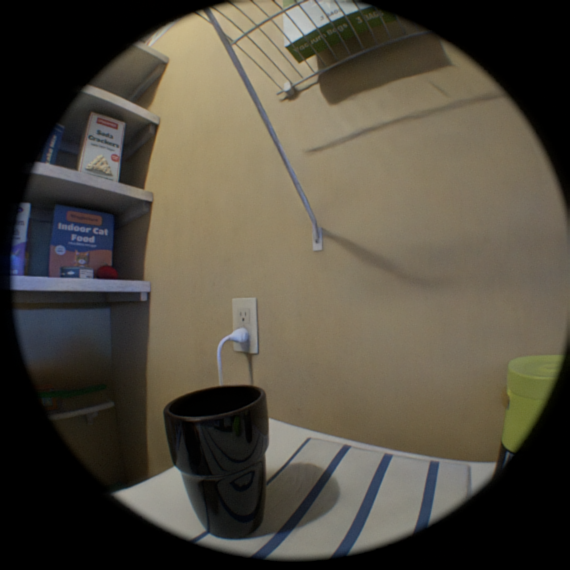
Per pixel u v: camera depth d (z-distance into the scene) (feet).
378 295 1.213
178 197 2.232
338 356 1.313
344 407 1.280
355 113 1.312
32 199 2.077
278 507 0.618
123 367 2.790
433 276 1.080
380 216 1.223
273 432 1.063
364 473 0.744
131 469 2.751
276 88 1.641
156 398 2.334
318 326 1.386
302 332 1.442
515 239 0.905
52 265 2.135
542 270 0.844
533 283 0.862
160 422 2.292
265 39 1.739
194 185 2.100
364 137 1.280
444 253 1.058
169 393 2.198
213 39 2.153
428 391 1.064
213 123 2.011
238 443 0.504
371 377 1.211
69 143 2.604
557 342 0.790
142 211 2.507
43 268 2.435
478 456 0.917
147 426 2.448
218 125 1.970
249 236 1.708
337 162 1.364
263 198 1.653
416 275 1.121
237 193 1.794
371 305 1.229
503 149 0.924
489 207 0.961
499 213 0.940
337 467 0.788
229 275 1.802
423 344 1.089
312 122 1.465
